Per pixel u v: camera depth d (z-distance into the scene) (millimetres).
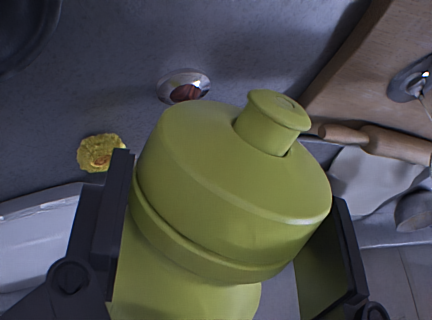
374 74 306
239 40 267
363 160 560
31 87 252
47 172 415
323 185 110
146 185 101
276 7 232
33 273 539
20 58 192
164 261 121
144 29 230
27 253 459
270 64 312
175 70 297
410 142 433
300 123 88
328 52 294
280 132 91
